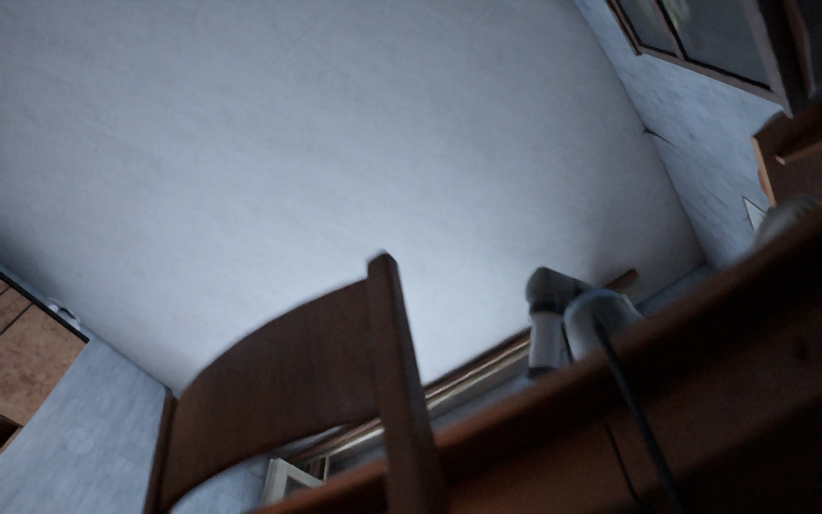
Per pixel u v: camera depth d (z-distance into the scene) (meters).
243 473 3.133
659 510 0.330
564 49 1.940
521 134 2.156
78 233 2.341
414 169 2.236
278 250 2.453
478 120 2.114
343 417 0.327
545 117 2.112
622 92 2.047
